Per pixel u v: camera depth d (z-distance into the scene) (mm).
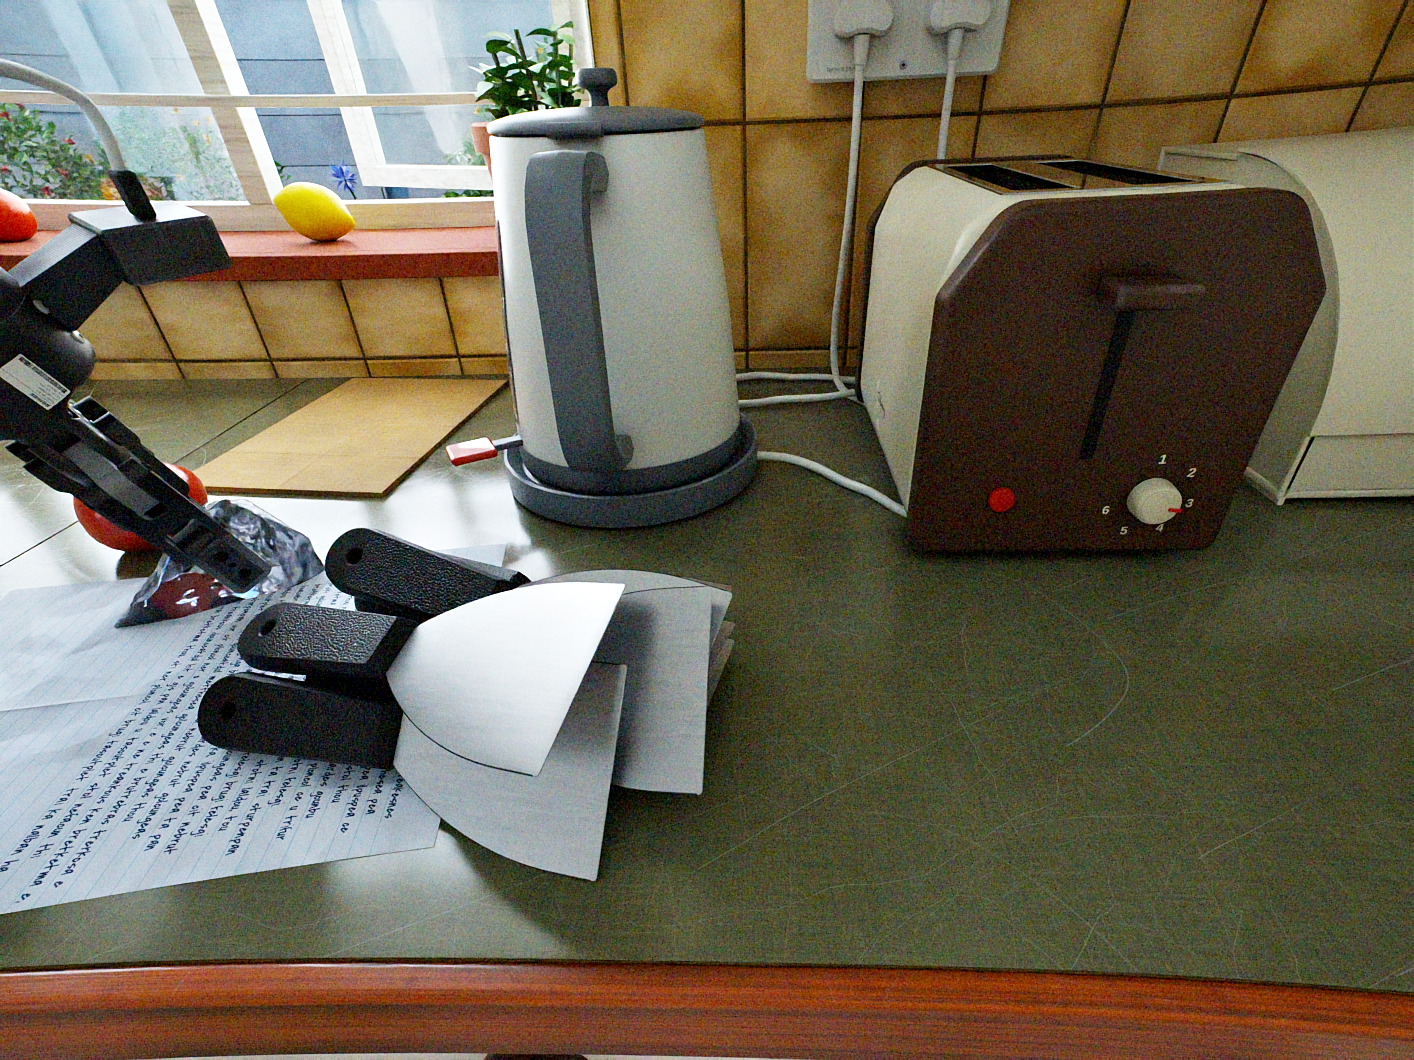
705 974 223
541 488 452
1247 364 338
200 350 728
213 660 359
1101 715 308
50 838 275
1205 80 575
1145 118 589
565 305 329
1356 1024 209
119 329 719
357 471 532
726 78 583
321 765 299
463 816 266
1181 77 574
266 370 737
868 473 510
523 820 260
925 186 437
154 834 274
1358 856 251
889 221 480
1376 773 280
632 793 282
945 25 514
